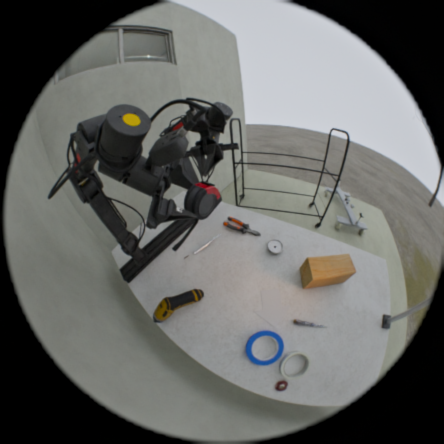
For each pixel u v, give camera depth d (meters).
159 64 0.590
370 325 0.159
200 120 0.233
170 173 0.244
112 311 0.283
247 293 0.396
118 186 0.894
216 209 0.759
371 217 1.412
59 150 0.315
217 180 2.209
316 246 0.486
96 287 0.305
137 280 0.451
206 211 0.282
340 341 0.182
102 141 0.091
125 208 1.017
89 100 0.336
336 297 0.304
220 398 0.145
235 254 0.522
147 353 0.222
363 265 0.347
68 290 0.142
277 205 1.937
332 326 0.234
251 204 2.021
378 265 0.309
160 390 0.097
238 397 0.167
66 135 0.319
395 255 0.760
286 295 0.366
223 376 0.190
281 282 0.405
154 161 0.144
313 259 0.360
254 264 0.477
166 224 0.709
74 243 0.336
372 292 0.245
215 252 0.540
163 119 1.006
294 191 2.193
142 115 0.110
